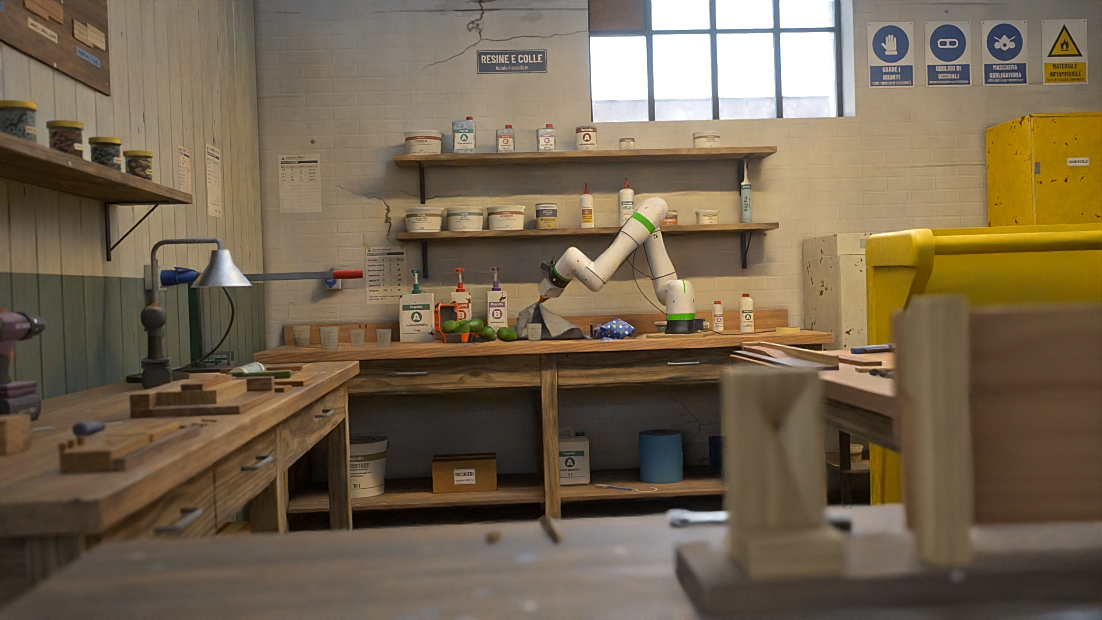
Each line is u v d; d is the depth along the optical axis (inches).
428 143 190.08
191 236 149.68
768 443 29.47
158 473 55.54
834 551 28.04
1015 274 143.43
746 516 29.47
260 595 30.77
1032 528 32.57
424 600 29.74
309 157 196.94
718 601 27.65
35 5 97.99
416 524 187.67
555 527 37.01
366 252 197.93
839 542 28.04
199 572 33.60
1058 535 31.60
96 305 112.62
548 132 193.70
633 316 200.32
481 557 34.37
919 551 29.61
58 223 103.34
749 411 29.42
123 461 54.31
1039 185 187.69
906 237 141.73
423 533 38.08
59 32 104.02
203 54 159.37
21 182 95.39
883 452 160.53
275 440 93.11
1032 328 30.53
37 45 98.76
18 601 30.95
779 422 29.88
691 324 179.66
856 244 182.85
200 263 153.90
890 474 158.69
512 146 193.30
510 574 32.19
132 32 127.18
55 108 103.57
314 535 38.32
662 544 35.34
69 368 104.86
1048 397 30.12
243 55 186.17
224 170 169.89
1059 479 30.17
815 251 194.62
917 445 29.50
